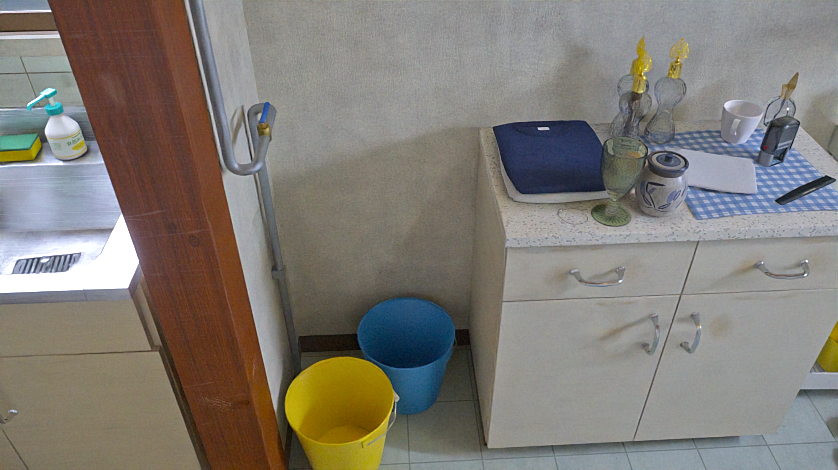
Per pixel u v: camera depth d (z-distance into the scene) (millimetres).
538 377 1590
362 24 1478
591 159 1450
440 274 1952
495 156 1539
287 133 1636
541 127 1560
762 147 1484
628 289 1425
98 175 1535
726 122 1554
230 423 1418
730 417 1734
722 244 1360
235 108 1339
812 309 1496
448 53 1531
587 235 1311
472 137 1672
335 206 1780
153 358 1351
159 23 886
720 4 1495
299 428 1740
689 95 1633
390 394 1697
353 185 1742
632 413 1700
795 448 1842
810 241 1368
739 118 1523
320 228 1823
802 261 1398
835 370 1930
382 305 1948
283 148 1662
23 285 1196
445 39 1510
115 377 1380
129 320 1283
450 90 1589
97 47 899
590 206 1383
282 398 1755
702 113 1666
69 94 1537
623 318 1480
